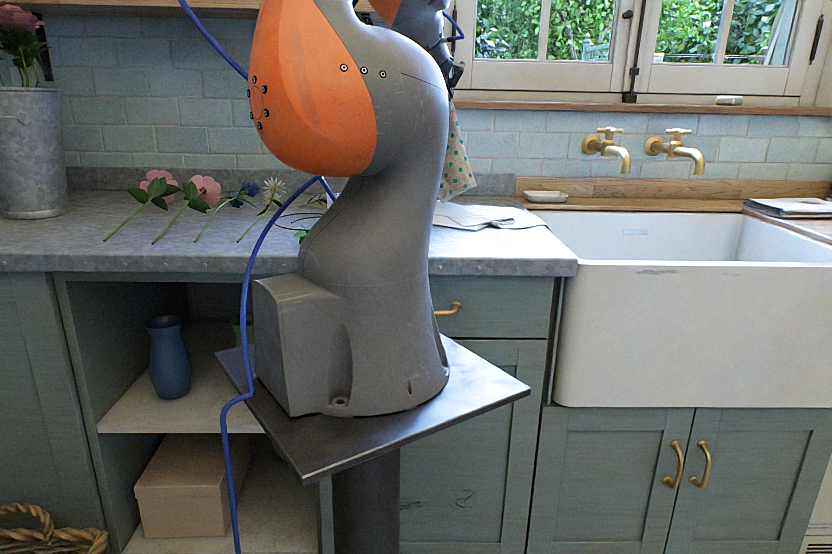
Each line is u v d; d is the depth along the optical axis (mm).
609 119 1606
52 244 1073
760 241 1455
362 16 1340
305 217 1335
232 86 1548
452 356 814
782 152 1652
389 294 652
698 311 1110
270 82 554
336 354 663
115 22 1485
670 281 1086
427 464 1250
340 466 581
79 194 1552
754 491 1301
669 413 1212
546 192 1627
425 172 656
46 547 1202
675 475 1270
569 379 1160
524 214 1385
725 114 1610
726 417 1220
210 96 1555
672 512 1312
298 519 1444
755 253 1475
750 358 1151
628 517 1318
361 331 651
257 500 1507
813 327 1130
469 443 1234
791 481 1294
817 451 1258
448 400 699
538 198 1554
